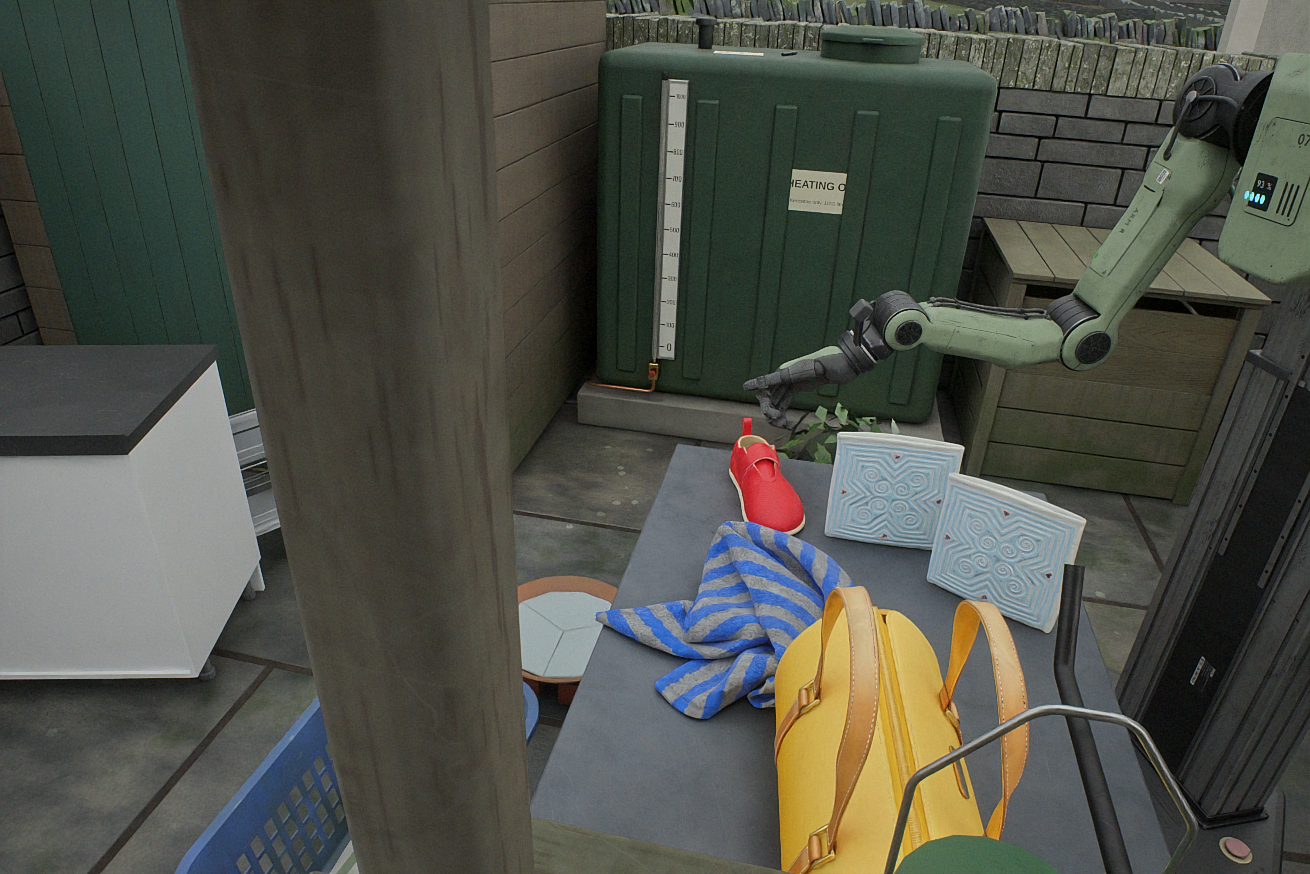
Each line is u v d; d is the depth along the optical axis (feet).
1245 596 4.001
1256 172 3.132
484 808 0.275
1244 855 4.096
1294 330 3.692
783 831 2.107
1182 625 4.410
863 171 8.010
